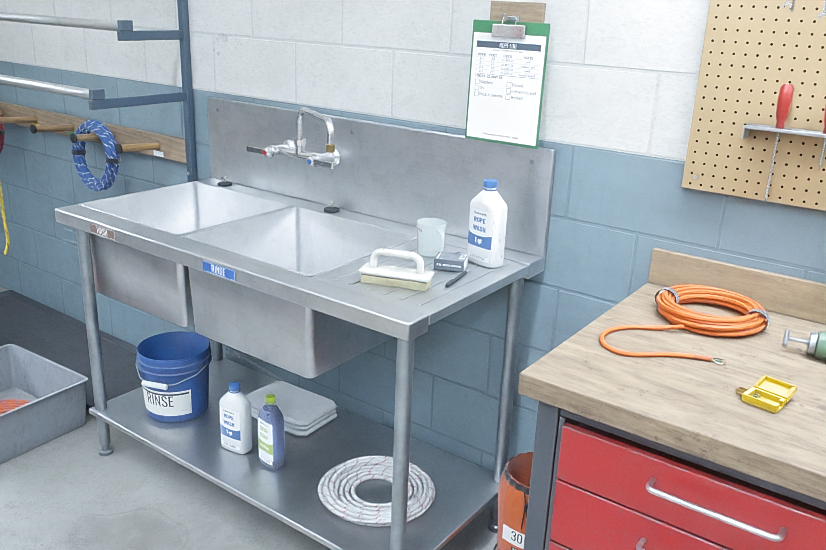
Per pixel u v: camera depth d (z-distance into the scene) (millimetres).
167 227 2824
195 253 2103
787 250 1817
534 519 1611
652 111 1925
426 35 2259
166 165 3135
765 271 1850
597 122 2016
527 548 1641
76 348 3568
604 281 2114
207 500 2550
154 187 3219
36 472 2661
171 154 3054
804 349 1651
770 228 1828
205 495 2575
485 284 1966
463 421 2533
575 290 2173
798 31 1671
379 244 2422
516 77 2072
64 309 3916
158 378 2588
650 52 1893
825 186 1713
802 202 1748
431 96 2300
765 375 1465
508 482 2123
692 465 1550
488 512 2545
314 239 2584
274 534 2402
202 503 2534
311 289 1879
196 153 3006
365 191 2514
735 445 1278
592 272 2129
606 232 2076
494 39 2086
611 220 2059
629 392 1439
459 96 2243
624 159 1997
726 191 1840
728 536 1347
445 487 2361
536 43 2018
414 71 2315
